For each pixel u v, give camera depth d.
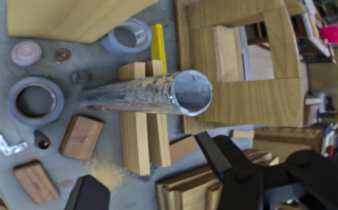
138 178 0.503
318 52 2.338
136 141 0.424
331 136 1.465
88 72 0.419
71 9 0.234
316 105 0.405
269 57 2.686
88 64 0.425
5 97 0.316
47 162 0.369
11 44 0.311
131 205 0.492
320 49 2.002
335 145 1.523
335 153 1.544
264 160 0.711
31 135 0.351
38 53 0.329
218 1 0.478
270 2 0.368
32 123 0.317
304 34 1.679
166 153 0.467
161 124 0.456
